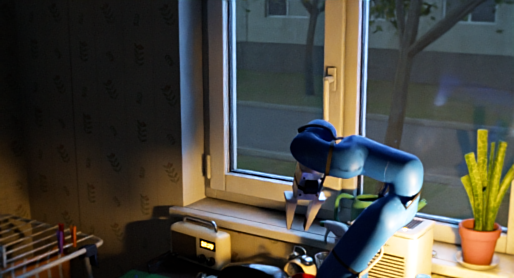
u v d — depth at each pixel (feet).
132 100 7.943
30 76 8.794
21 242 9.228
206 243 7.260
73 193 8.766
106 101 8.163
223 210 7.695
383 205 4.807
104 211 8.525
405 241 5.740
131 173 8.163
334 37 6.824
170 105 7.659
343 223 6.819
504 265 6.143
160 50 7.592
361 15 6.769
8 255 9.063
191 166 7.874
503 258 6.302
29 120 8.959
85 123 8.418
